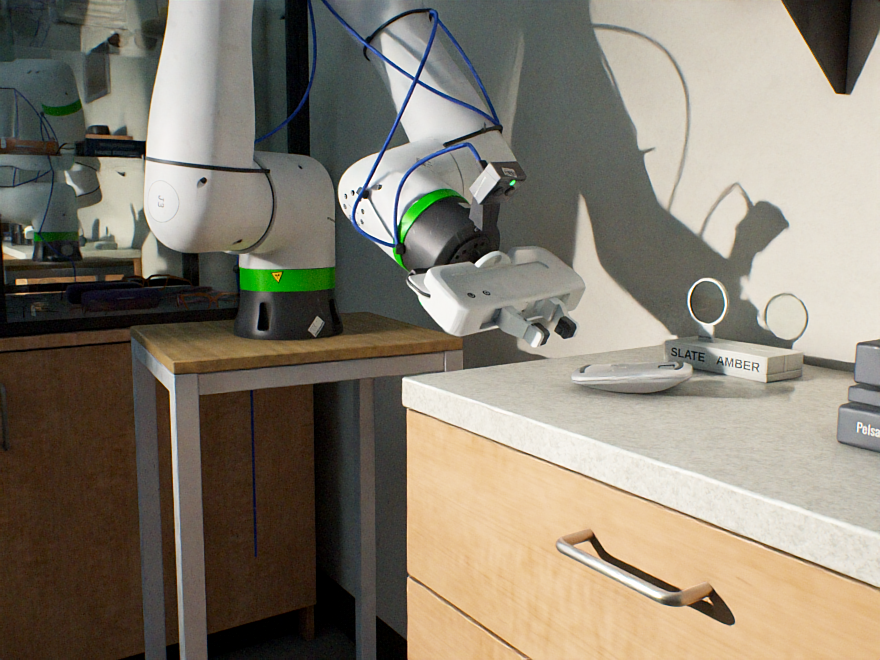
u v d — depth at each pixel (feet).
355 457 4.793
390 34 3.405
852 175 2.882
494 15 4.456
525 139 4.314
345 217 6.040
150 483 4.207
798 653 1.631
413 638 2.885
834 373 2.895
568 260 4.106
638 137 3.676
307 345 3.590
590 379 2.546
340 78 5.958
